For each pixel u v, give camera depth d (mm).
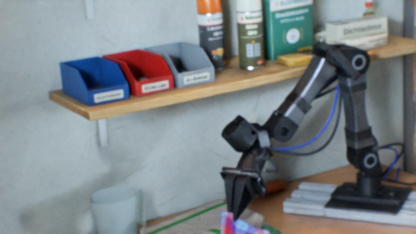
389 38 2514
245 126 2152
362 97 2241
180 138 2407
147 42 2293
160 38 2310
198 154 2448
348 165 2709
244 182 2104
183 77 2121
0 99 2127
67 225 2289
